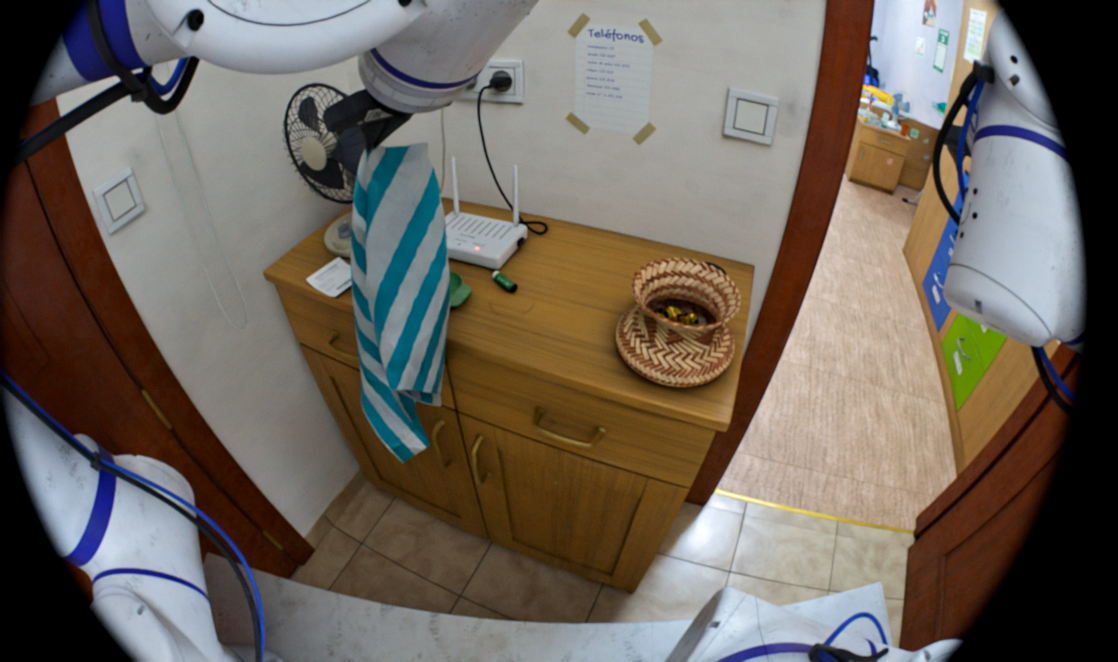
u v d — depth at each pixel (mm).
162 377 676
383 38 116
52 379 452
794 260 774
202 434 782
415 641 508
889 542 1101
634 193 849
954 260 232
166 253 653
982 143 206
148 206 594
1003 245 186
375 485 1311
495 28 274
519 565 1196
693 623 390
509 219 948
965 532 779
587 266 820
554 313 727
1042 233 163
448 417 849
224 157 720
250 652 410
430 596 1112
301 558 1129
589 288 773
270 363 956
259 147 790
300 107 724
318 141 701
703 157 753
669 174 799
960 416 1335
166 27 80
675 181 801
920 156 3027
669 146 768
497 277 778
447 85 329
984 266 199
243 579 371
